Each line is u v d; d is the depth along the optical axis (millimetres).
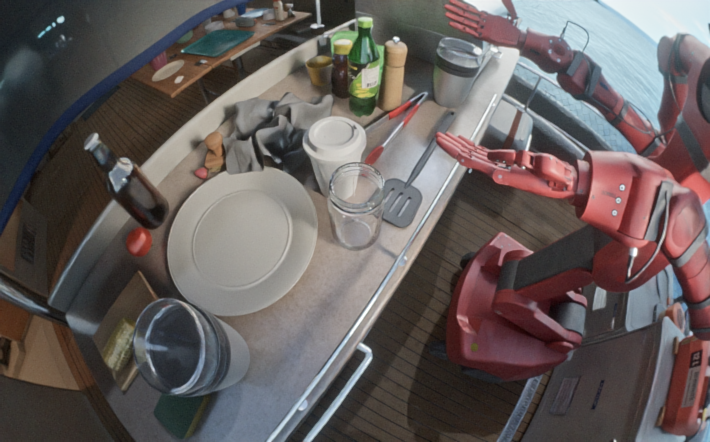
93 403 859
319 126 391
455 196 1588
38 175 1766
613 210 207
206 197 468
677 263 163
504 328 869
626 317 760
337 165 385
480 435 970
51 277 1203
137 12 246
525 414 998
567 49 372
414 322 1248
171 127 1901
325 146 368
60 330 1029
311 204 453
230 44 1137
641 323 729
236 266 415
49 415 452
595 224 234
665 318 487
